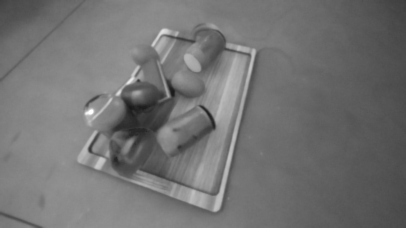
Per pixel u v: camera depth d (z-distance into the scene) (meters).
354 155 0.387
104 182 0.354
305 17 0.630
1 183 0.351
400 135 0.411
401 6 0.671
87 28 0.586
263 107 0.444
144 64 0.431
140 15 0.624
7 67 0.499
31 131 0.405
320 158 0.383
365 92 0.471
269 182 0.358
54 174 0.360
